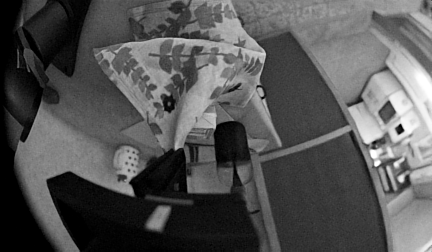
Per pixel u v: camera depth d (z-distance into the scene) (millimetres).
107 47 93
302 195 467
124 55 100
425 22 745
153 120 124
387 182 1878
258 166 578
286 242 367
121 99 171
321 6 930
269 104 743
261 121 318
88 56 95
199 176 668
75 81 105
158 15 101
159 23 108
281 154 581
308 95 705
